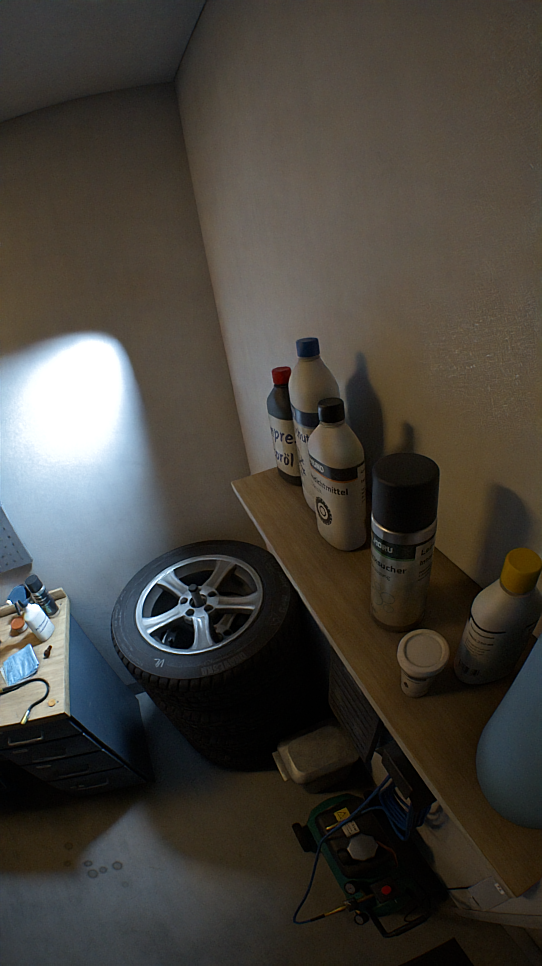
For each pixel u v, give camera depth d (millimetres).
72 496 1344
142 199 981
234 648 1101
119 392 1251
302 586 499
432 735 296
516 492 345
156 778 1507
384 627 413
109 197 939
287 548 568
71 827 1232
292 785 1432
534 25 88
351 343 555
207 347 1297
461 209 274
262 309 849
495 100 172
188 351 1279
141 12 383
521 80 139
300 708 1418
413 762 285
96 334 1135
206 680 1027
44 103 658
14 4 193
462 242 293
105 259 1034
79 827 1239
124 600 1333
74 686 1216
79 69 551
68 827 1230
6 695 1055
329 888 971
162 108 834
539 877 144
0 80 438
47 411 1178
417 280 374
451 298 340
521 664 332
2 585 1372
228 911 908
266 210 636
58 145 781
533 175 190
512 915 389
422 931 703
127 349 1197
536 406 291
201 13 439
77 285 1038
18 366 1072
